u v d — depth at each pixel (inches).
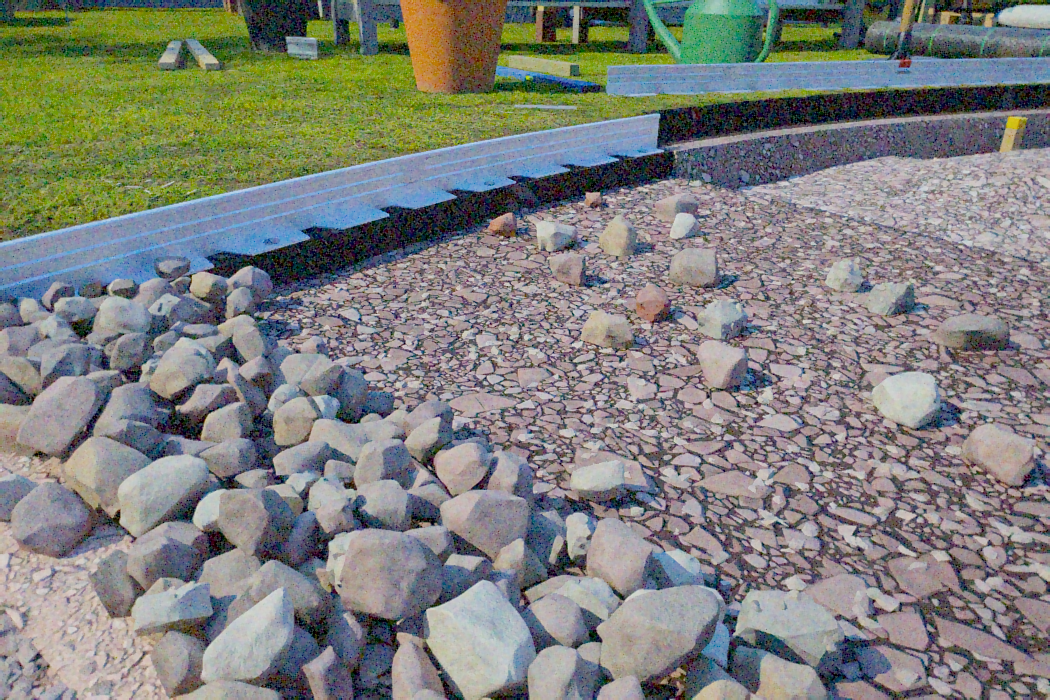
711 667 16.50
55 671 16.47
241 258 41.24
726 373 32.56
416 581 16.72
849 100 90.39
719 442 29.33
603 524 20.38
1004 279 46.85
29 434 22.42
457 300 41.98
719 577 22.24
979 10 184.60
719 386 32.94
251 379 27.62
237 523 18.38
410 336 37.39
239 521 18.35
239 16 248.38
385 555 16.61
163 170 47.08
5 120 59.94
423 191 53.37
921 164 78.23
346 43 144.55
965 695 18.74
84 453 21.13
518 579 20.14
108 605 17.72
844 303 42.64
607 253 49.96
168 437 23.80
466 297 42.47
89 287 34.84
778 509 25.49
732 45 91.41
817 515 25.33
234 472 22.20
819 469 27.69
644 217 58.04
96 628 17.56
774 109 84.57
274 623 15.55
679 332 38.61
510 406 31.31
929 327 39.62
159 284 34.23
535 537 22.06
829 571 22.70
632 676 15.48
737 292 43.88
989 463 27.16
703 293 43.54
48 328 29.35
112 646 17.12
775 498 26.02
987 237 59.86
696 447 28.97
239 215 42.25
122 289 33.61
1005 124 95.97
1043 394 33.21
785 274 46.87
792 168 81.74
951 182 69.07
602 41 164.32
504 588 18.35
